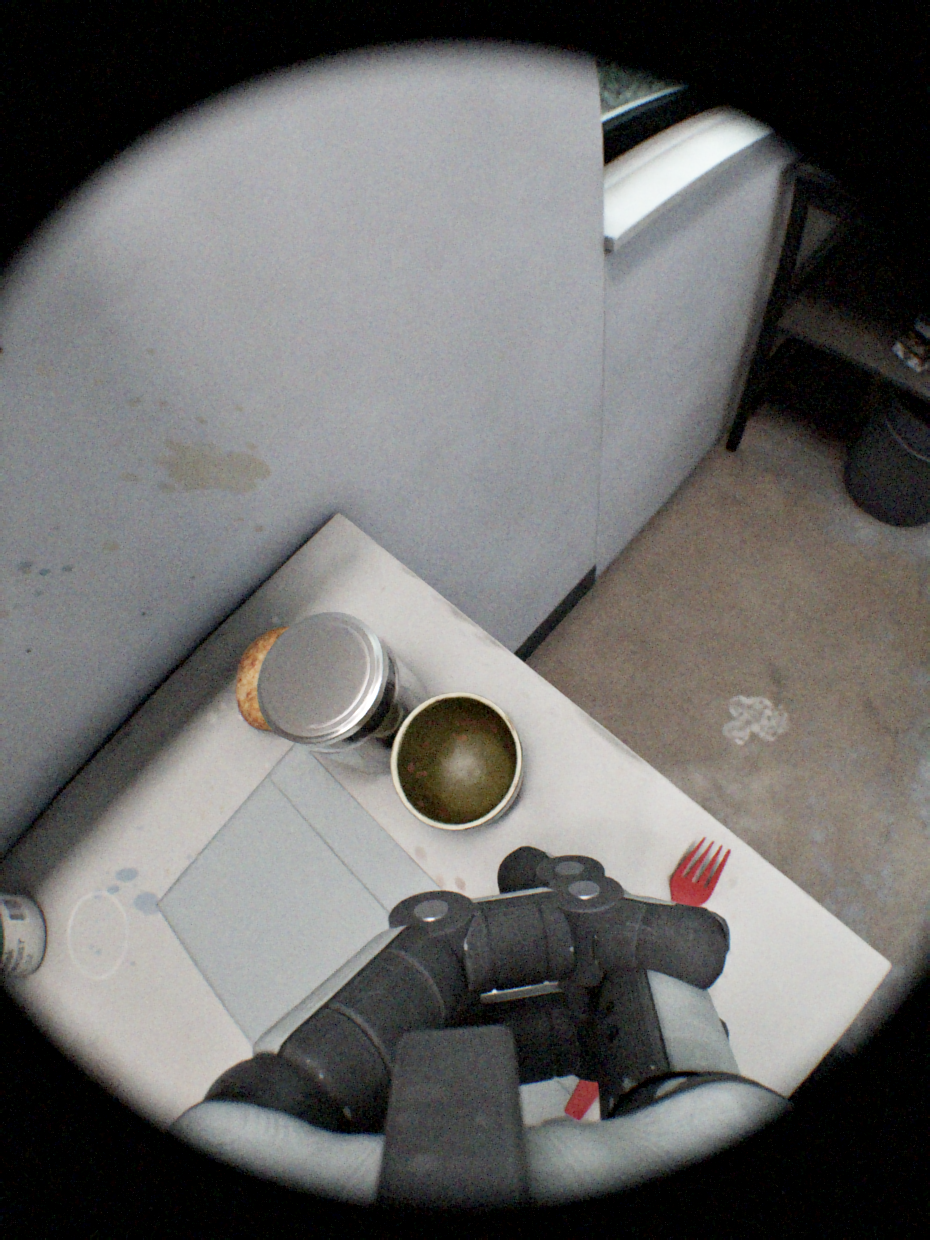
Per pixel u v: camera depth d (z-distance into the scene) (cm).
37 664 39.0
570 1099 28.8
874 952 28.5
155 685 50.1
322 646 31.8
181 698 48.2
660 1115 6.0
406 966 10.6
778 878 32.0
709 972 10.6
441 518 69.4
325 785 41.5
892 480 115.6
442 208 41.5
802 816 104.5
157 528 40.8
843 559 125.6
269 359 39.3
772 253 97.5
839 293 107.1
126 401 33.3
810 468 138.3
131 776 45.8
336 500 53.7
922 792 99.9
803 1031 27.7
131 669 46.8
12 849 46.6
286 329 38.8
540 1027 12.3
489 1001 13.2
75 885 42.4
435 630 45.3
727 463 144.8
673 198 60.6
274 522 49.5
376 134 33.5
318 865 38.9
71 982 38.6
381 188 36.7
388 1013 9.4
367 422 50.6
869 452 119.1
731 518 137.4
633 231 59.3
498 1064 5.1
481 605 94.9
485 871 36.3
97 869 42.6
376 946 11.4
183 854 41.6
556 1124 5.7
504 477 74.9
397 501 60.9
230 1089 7.2
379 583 48.6
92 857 43.2
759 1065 27.5
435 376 53.4
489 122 38.7
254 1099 7.0
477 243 46.5
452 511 70.3
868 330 100.8
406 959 10.9
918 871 93.7
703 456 145.2
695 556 135.1
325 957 36.0
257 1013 35.1
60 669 41.0
